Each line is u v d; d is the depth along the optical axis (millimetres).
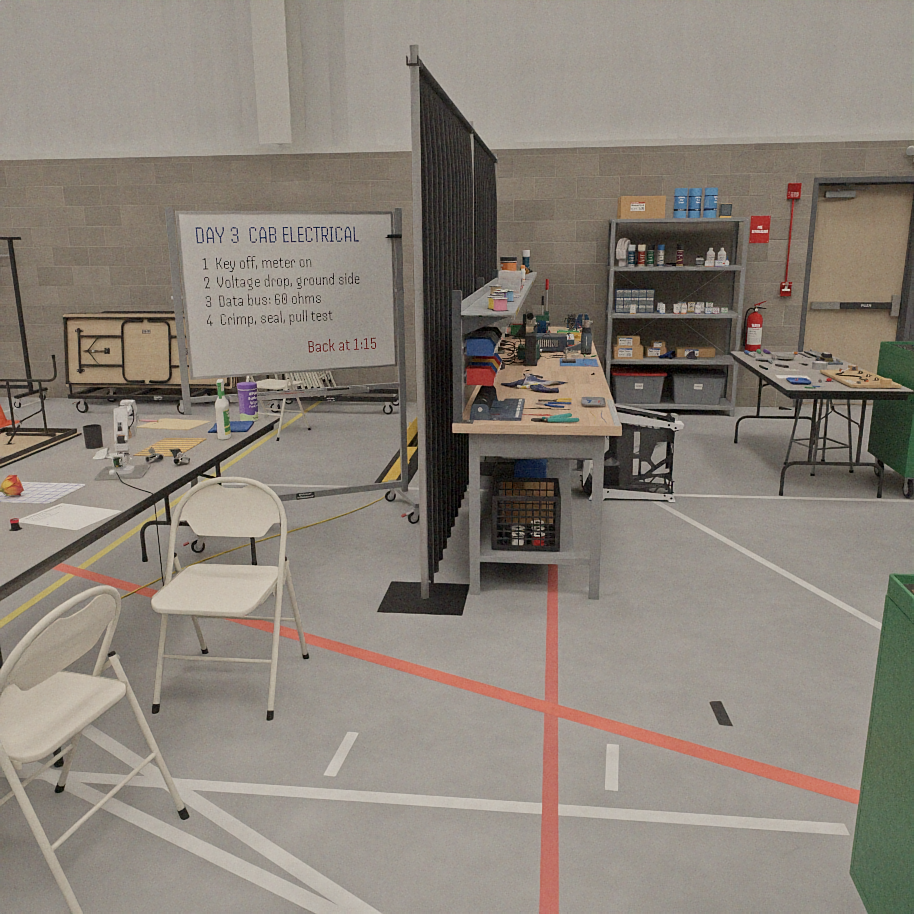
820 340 8359
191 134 8520
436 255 4030
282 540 3144
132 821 2510
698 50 7826
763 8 7636
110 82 8490
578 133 8126
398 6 8031
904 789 1756
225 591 3058
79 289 8967
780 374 5814
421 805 2569
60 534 2784
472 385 4266
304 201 8454
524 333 6981
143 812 2549
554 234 8252
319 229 4721
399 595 4068
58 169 8665
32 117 8677
